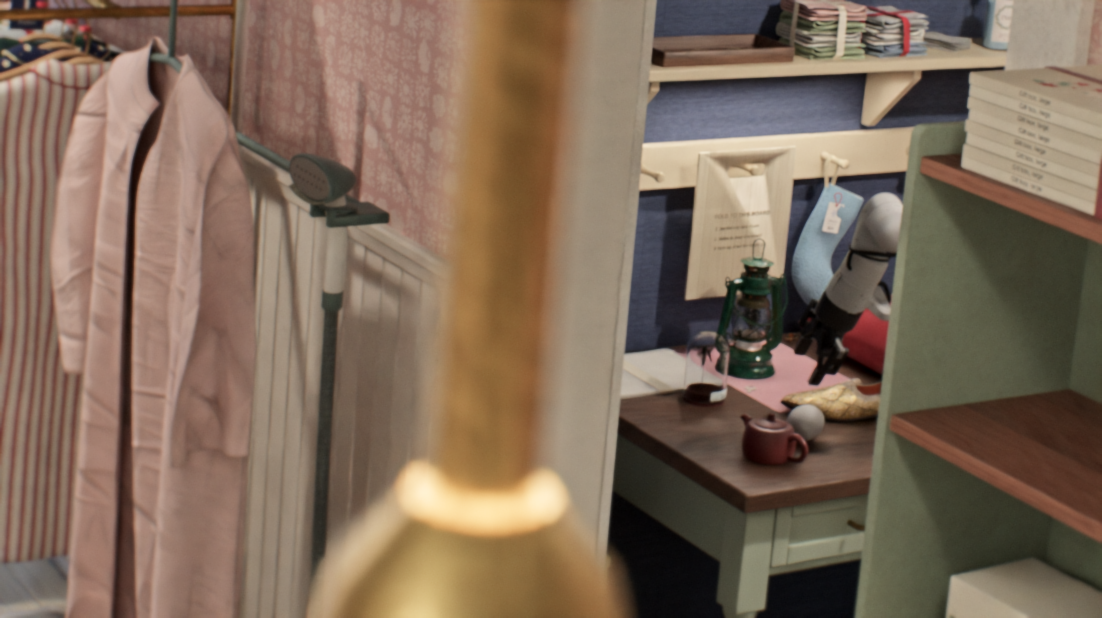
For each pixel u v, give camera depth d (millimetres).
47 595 5246
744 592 4286
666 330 4950
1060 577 2640
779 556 4312
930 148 2537
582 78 3615
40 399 4527
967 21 5199
